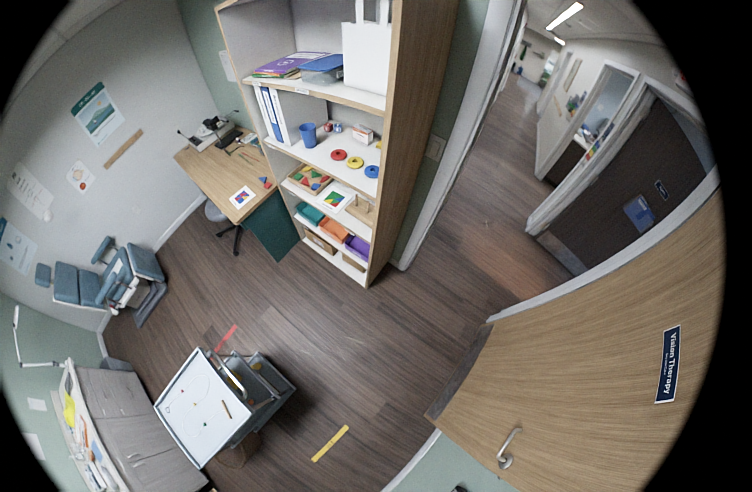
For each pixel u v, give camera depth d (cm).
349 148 85.9
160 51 81.8
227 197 127.5
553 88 273.9
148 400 111.7
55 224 65.6
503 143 272.6
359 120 87.9
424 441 117.3
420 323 160.1
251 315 165.0
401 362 147.3
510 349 93.2
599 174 95.7
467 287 171.6
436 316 162.0
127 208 139.9
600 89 83.3
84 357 93.3
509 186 227.3
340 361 149.0
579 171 113.8
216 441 59.1
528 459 32.6
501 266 179.0
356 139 87.7
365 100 46.0
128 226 148.8
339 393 138.0
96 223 111.4
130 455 48.8
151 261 163.2
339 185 119.6
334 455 114.9
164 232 195.8
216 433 61.0
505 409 63.3
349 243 142.0
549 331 70.2
